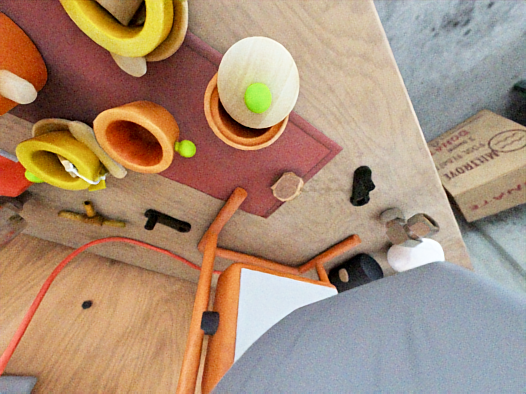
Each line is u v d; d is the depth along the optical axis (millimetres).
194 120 180
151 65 148
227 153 207
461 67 937
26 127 184
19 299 284
